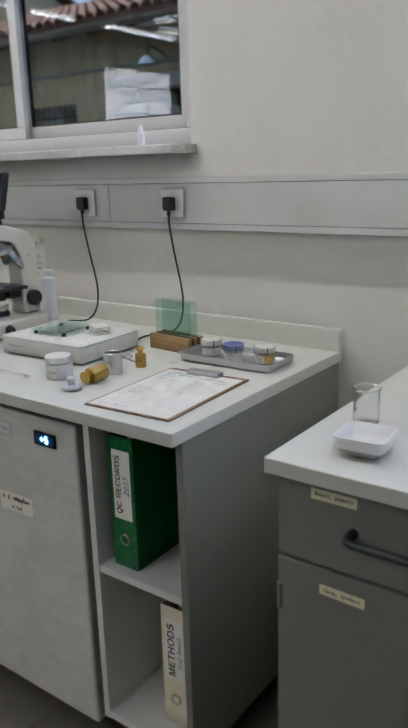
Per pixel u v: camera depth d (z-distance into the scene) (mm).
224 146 1984
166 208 2058
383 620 1179
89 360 1827
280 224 1885
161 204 2097
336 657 1256
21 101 2492
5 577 1846
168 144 1951
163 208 2065
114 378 1696
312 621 1270
